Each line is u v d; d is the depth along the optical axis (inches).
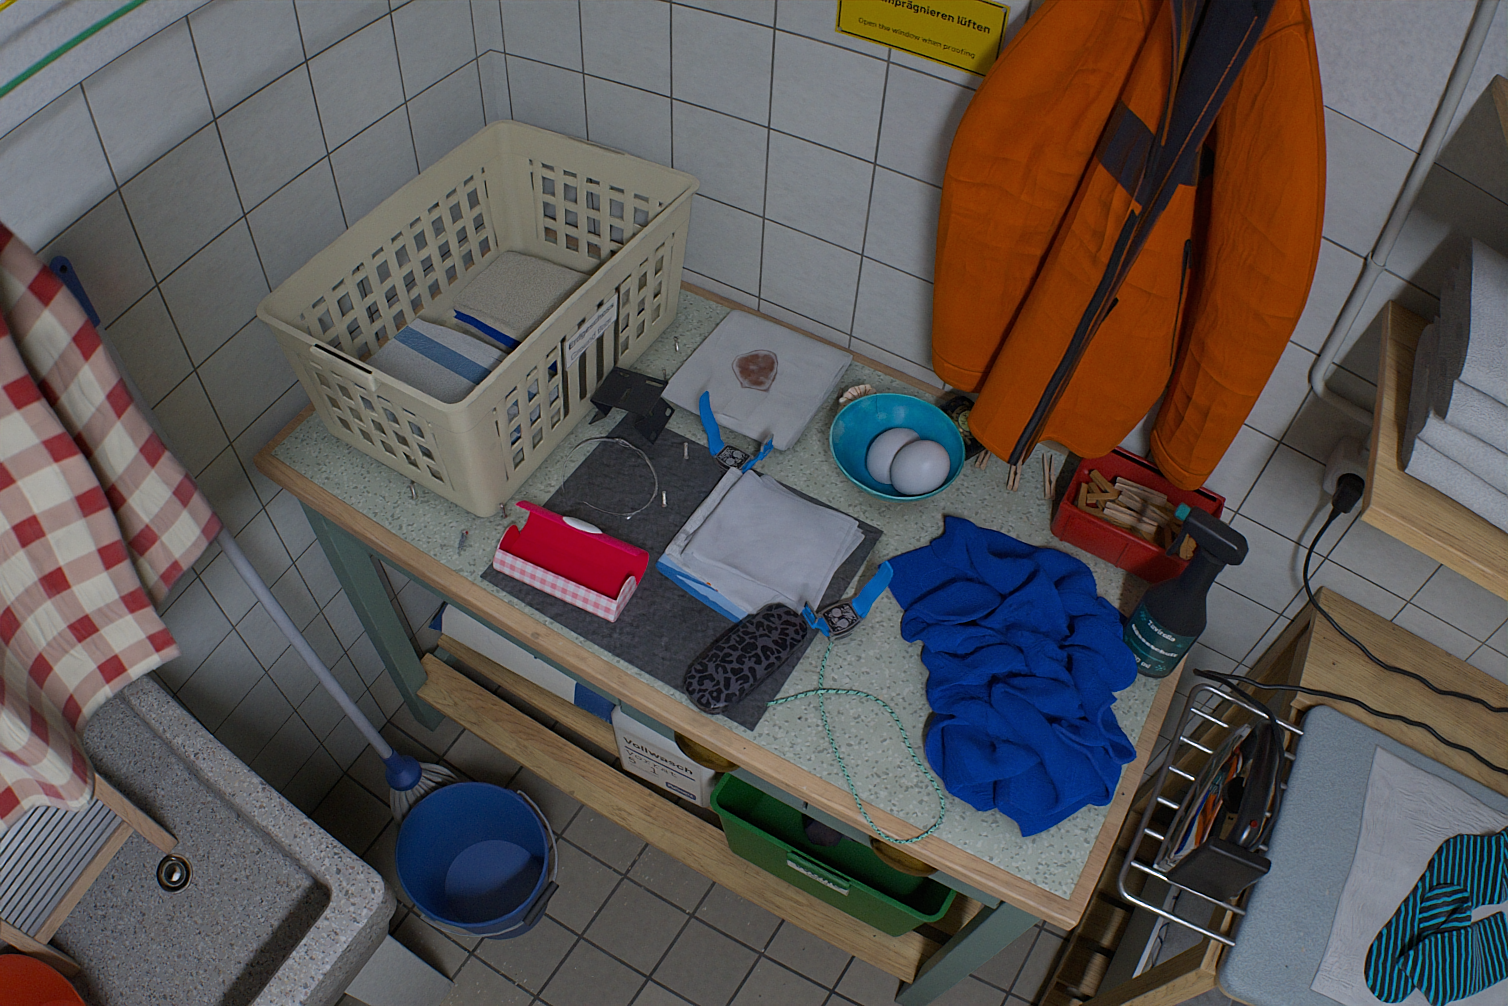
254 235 45.53
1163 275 37.72
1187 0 28.19
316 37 42.51
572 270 57.08
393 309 53.30
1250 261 33.77
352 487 49.81
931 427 50.42
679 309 58.53
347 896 38.38
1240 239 33.74
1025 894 38.15
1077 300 38.48
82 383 16.25
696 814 75.10
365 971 50.91
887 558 48.25
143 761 49.80
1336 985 34.54
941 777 41.19
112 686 19.86
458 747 77.56
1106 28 32.23
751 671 42.87
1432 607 45.50
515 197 58.19
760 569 46.73
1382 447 30.78
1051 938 68.98
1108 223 35.68
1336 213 35.38
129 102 34.70
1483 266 28.57
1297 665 48.14
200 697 55.89
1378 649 46.44
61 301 15.05
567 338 46.59
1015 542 48.78
